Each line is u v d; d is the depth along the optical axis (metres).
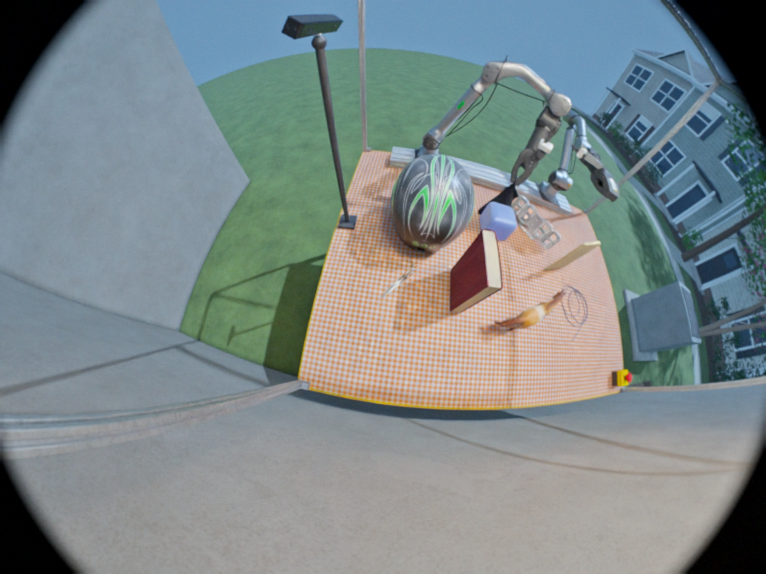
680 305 0.725
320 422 0.548
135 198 0.681
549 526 0.114
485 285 0.363
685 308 0.657
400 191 0.458
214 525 0.089
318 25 0.128
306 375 0.492
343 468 0.313
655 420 0.284
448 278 0.598
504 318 0.558
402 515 0.193
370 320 0.549
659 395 0.591
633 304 1.413
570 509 0.129
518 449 0.422
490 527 0.149
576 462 0.265
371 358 0.514
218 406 0.174
